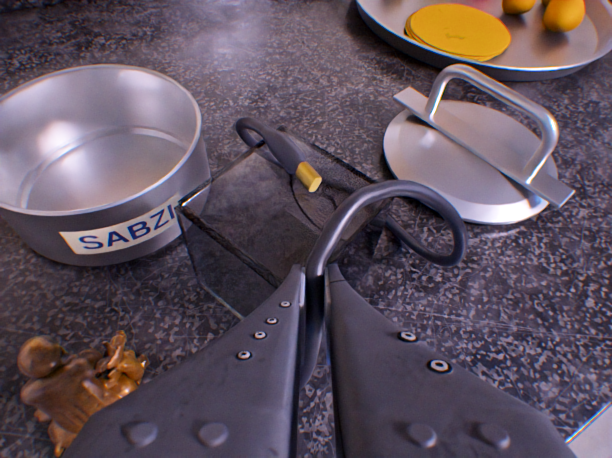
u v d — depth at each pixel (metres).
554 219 0.302
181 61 0.392
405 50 0.414
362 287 0.260
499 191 0.292
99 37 0.409
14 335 0.229
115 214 0.221
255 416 0.071
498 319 0.252
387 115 0.362
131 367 0.198
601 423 1.004
